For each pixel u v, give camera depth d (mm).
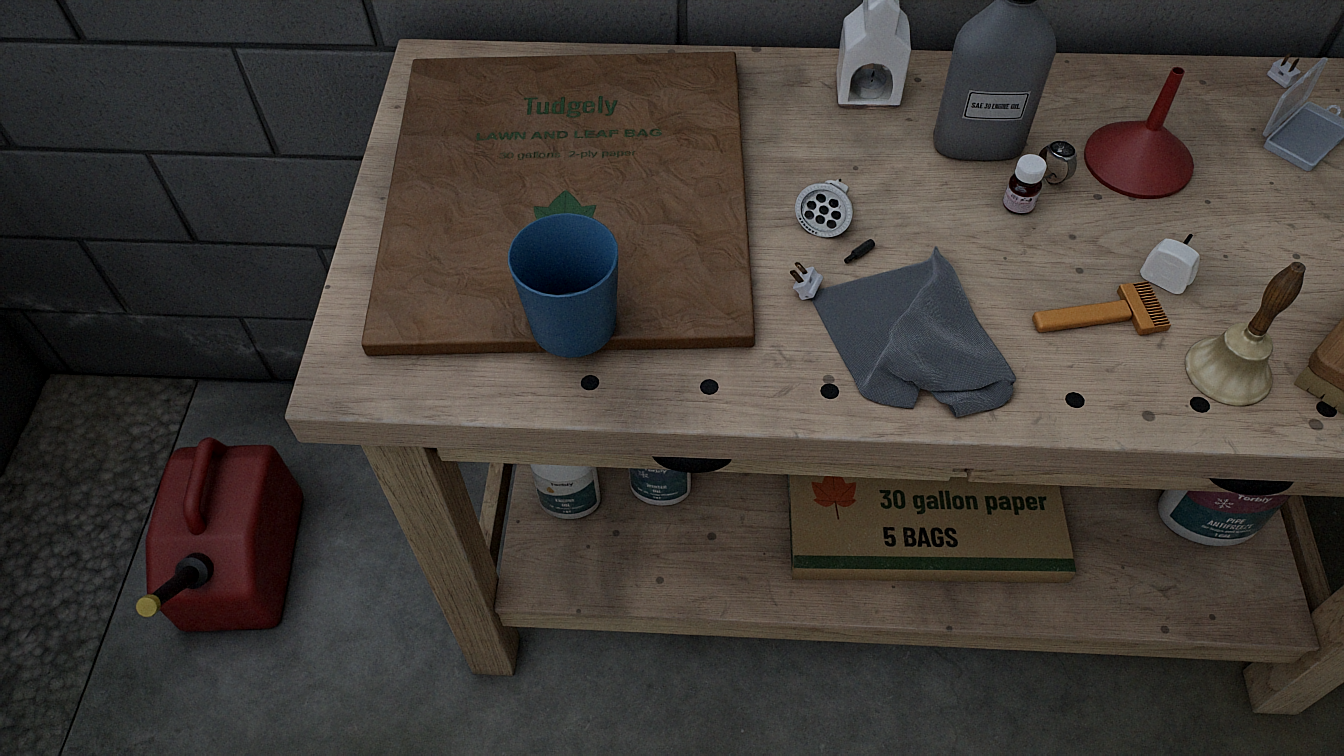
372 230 1226
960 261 1185
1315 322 1131
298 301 1943
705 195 1218
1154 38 1389
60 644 1862
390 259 1173
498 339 1110
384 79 1514
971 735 1748
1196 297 1152
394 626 1869
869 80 1334
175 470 1819
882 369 1085
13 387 2071
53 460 2068
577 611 1617
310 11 1427
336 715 1785
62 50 1505
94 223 1799
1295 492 1207
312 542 1962
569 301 1005
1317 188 1236
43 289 1954
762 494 1722
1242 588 1620
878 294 1160
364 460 2056
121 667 1837
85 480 2042
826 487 1682
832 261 1189
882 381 1087
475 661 1767
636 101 1306
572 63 1347
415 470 1254
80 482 2040
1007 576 1614
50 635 1872
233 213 1759
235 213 1759
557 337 1061
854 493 1675
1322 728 1745
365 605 1892
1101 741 1739
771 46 1432
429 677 1817
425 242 1185
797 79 1356
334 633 1864
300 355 2082
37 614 1894
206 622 1824
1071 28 1383
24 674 1834
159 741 1766
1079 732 1748
